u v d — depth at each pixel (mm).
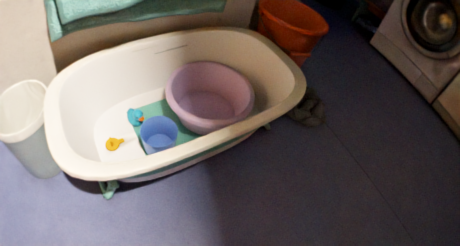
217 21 763
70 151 391
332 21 1567
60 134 404
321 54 1209
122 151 593
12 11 353
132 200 577
